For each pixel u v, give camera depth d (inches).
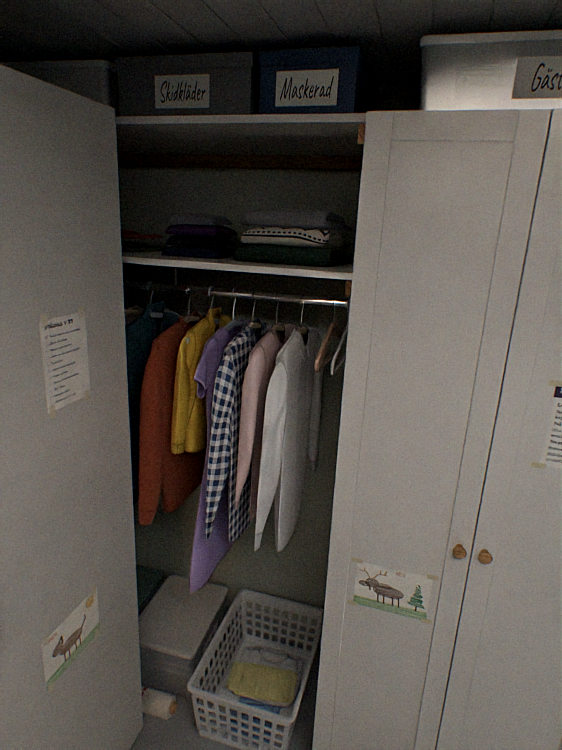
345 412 51.30
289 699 76.93
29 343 40.69
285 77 48.93
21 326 39.66
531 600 51.18
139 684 67.05
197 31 48.70
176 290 64.02
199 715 71.25
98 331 49.12
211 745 71.66
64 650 50.24
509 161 41.55
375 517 53.82
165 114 53.27
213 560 66.39
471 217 43.47
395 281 46.74
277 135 53.50
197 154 70.98
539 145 40.38
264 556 87.25
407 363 48.44
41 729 48.37
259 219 54.55
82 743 55.57
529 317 43.95
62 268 43.24
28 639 45.00
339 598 57.55
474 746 57.93
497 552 50.87
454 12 41.79
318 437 75.86
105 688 58.80
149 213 76.47
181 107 52.60
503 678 54.49
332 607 58.16
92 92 55.52
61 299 43.60
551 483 47.49
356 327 48.64
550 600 50.59
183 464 66.13
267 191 70.42
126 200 77.00
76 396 47.10
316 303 59.20
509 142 41.19
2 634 41.86
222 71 50.55
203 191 73.09
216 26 47.21
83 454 49.28
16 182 37.45
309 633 86.03
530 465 47.62
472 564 51.67
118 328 52.26
